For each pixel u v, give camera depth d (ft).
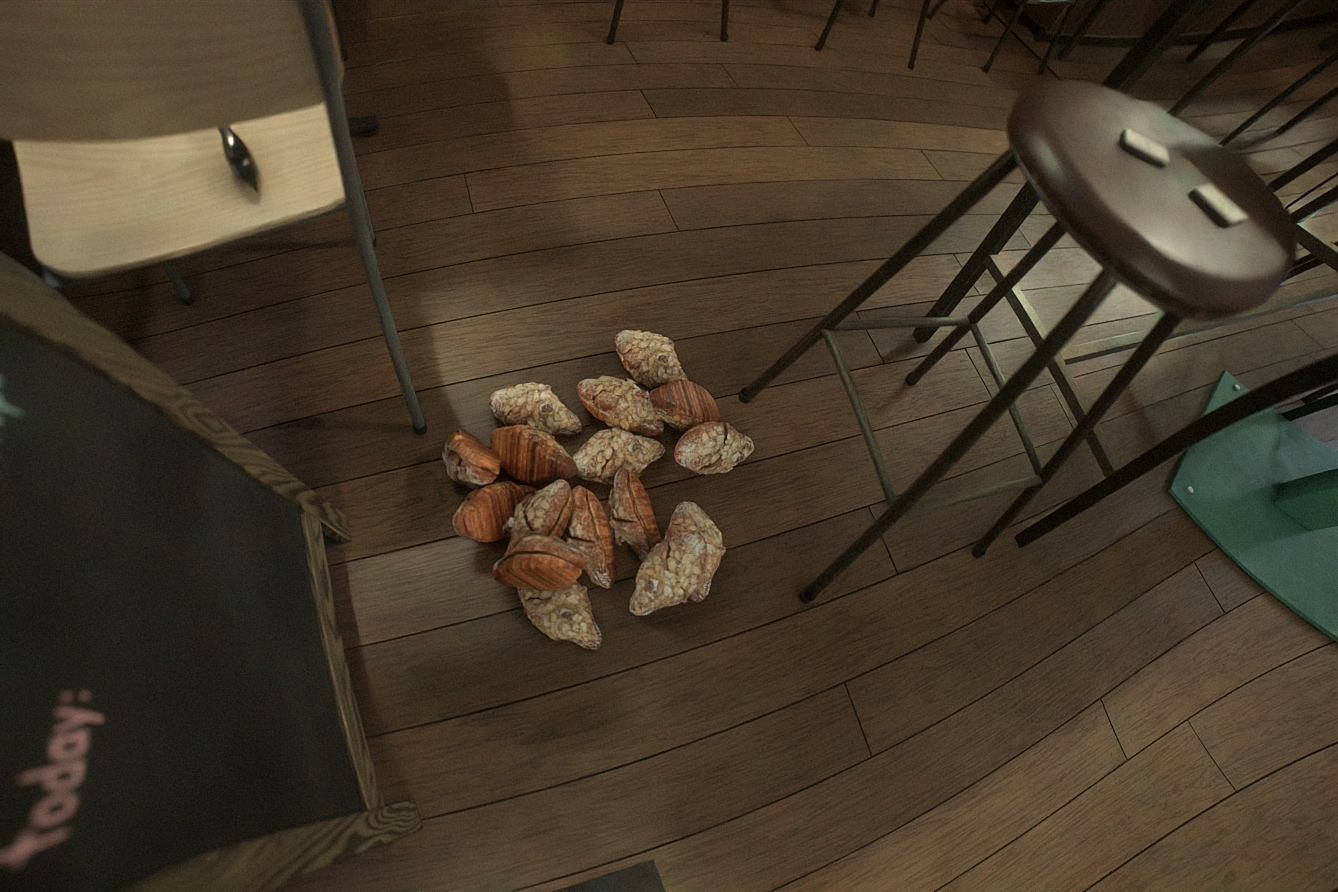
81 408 1.450
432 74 4.975
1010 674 3.536
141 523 1.565
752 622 3.426
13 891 1.046
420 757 2.828
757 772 3.080
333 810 2.037
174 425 1.870
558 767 2.936
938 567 3.764
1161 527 4.284
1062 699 3.515
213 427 2.096
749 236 4.655
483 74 5.063
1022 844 3.075
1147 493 4.402
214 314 3.620
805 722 3.233
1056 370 3.348
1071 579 3.910
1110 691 3.594
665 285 4.302
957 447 2.429
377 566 3.190
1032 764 3.299
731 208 4.757
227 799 1.518
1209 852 3.238
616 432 3.522
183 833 1.338
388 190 4.287
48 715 1.142
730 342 4.190
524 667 3.120
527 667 3.122
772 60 5.954
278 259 3.879
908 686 3.407
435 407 3.632
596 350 3.982
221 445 2.125
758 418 3.979
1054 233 2.569
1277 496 4.634
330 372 3.603
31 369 1.343
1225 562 4.268
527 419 3.526
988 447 4.238
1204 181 1.753
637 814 2.897
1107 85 2.559
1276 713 3.745
